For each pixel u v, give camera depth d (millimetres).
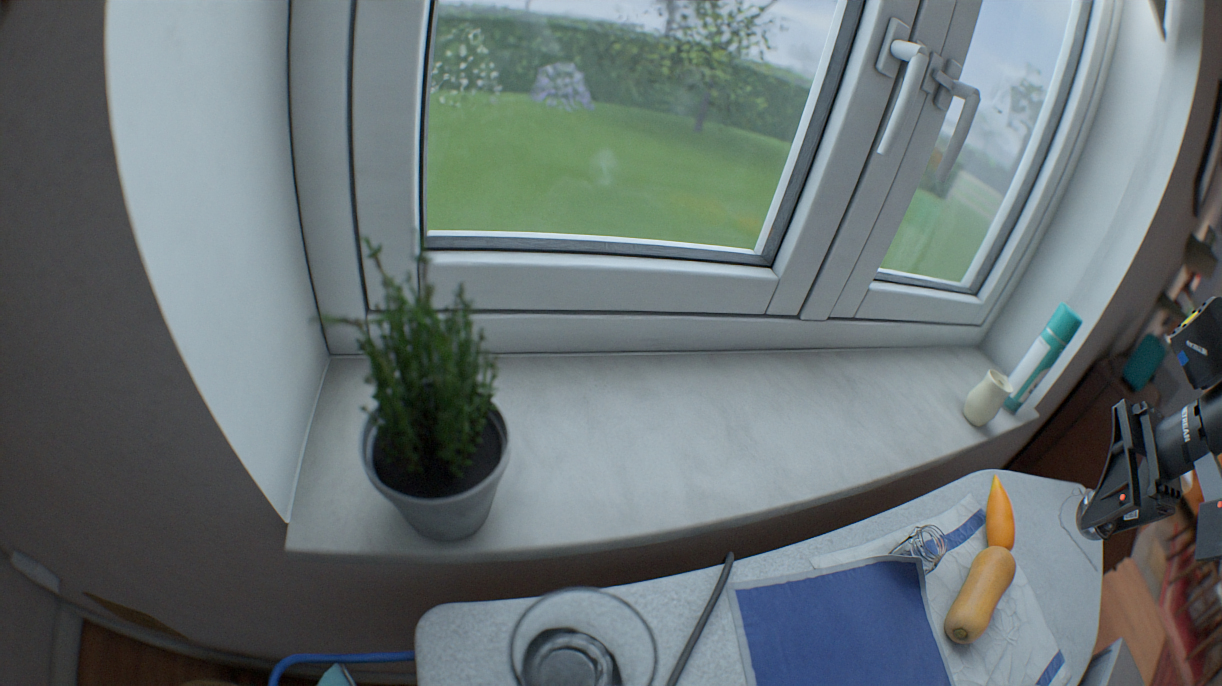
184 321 156
